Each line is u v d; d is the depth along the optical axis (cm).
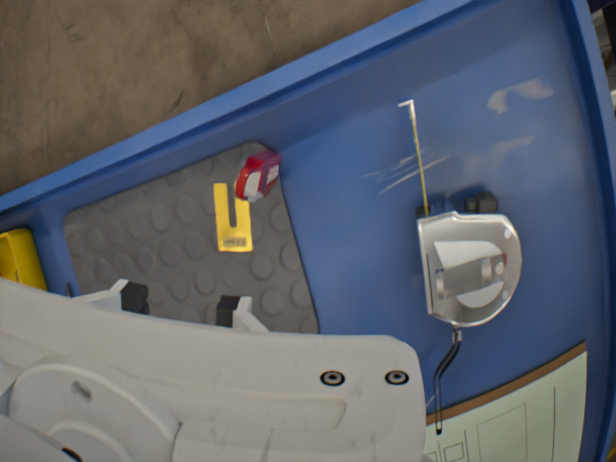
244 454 9.6
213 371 13.3
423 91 31.3
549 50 27.9
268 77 32.2
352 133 33.0
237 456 9.6
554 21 27.8
